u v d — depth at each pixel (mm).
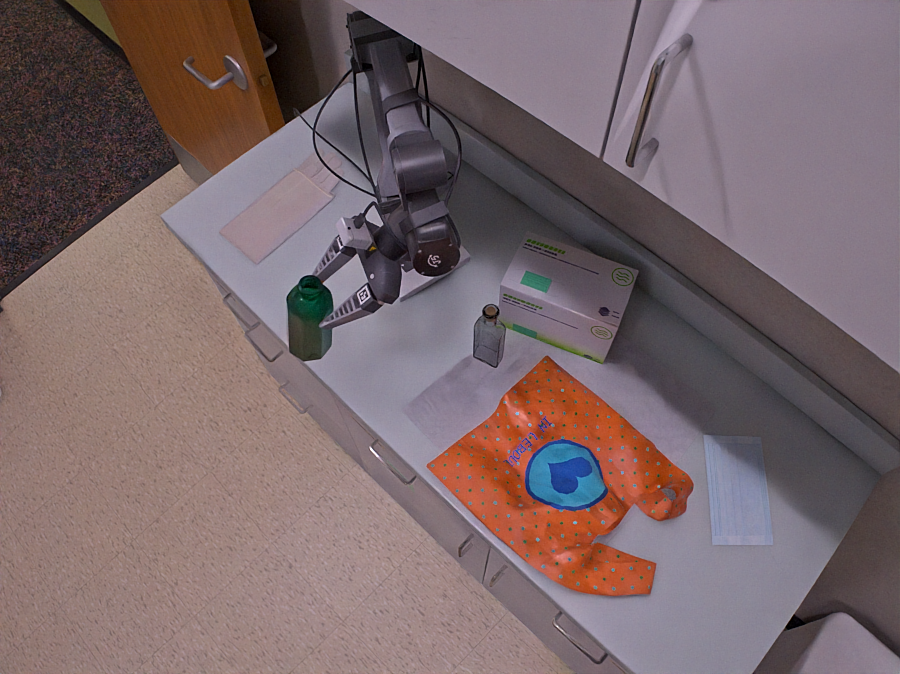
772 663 1436
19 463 1952
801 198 417
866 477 982
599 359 1072
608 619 899
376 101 964
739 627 886
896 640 1311
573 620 914
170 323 2184
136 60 1923
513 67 542
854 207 389
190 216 1248
